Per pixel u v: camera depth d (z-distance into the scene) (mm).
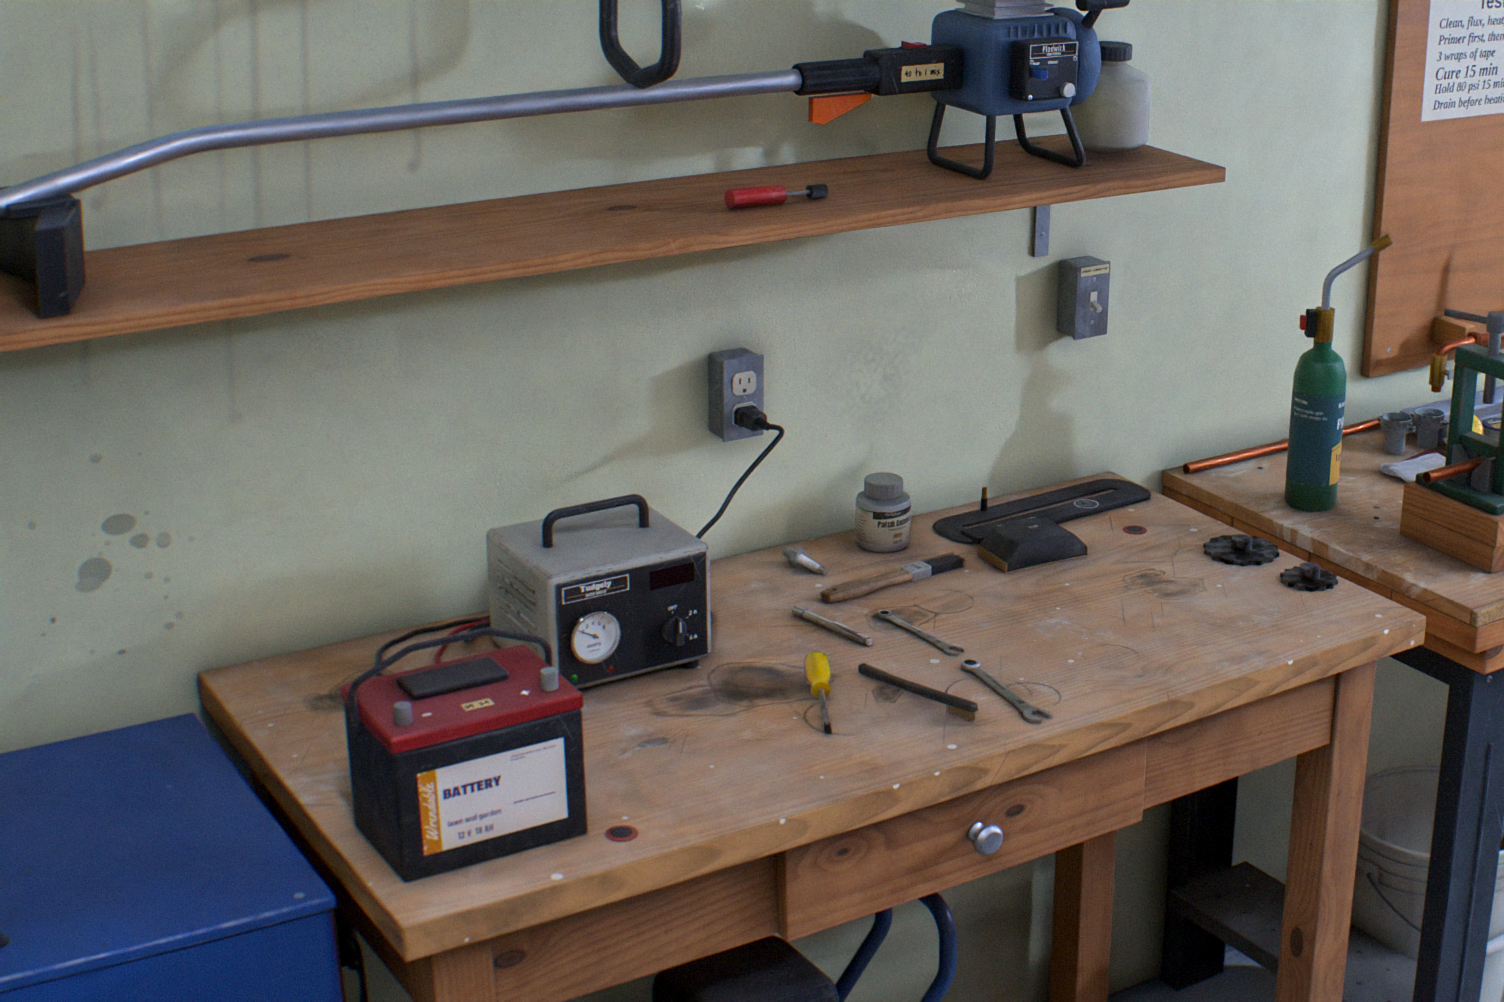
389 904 1914
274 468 2348
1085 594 2723
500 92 2425
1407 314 3473
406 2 2325
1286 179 3258
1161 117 3072
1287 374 3359
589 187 2498
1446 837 2948
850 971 2721
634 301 2603
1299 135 3254
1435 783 3476
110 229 2163
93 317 1908
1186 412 3240
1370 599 2753
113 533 2237
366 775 1987
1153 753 2520
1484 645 2808
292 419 2350
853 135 2750
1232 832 3454
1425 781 3475
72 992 1809
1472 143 3477
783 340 2755
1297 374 3065
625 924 2096
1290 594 2756
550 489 2587
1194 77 3094
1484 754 2929
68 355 2162
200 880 1964
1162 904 3470
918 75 2575
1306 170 3281
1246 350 3290
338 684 2336
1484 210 3534
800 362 2780
